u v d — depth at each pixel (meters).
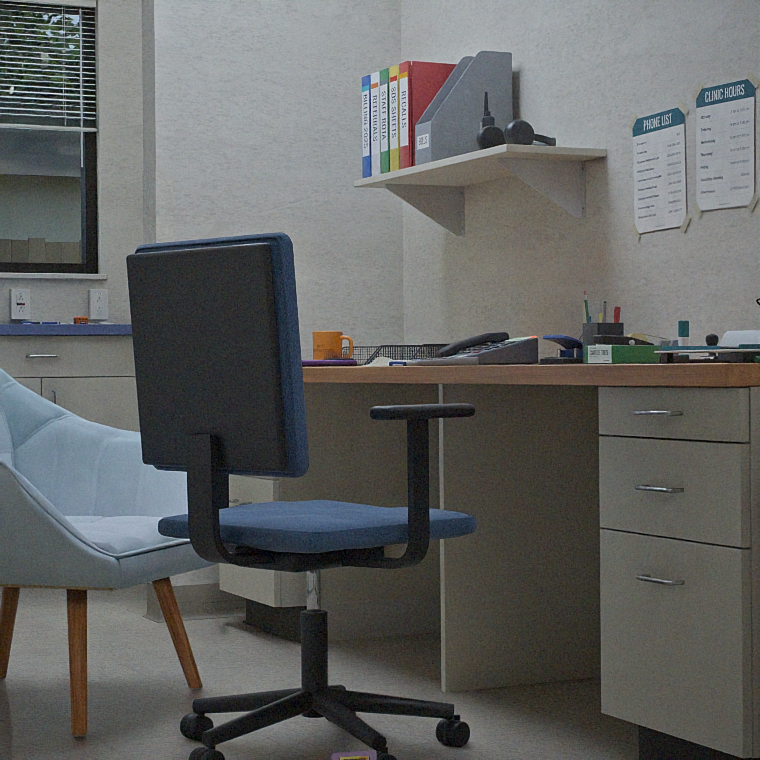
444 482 3.962
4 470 3.432
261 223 5.249
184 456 3.228
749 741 2.831
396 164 4.853
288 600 4.676
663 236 4.175
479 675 4.001
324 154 5.337
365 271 5.397
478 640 4.000
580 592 4.117
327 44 5.341
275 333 3.031
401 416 3.098
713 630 2.893
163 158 5.117
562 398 4.094
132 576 3.575
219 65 5.191
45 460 4.100
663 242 4.176
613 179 4.369
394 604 4.810
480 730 3.549
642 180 4.247
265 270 3.022
